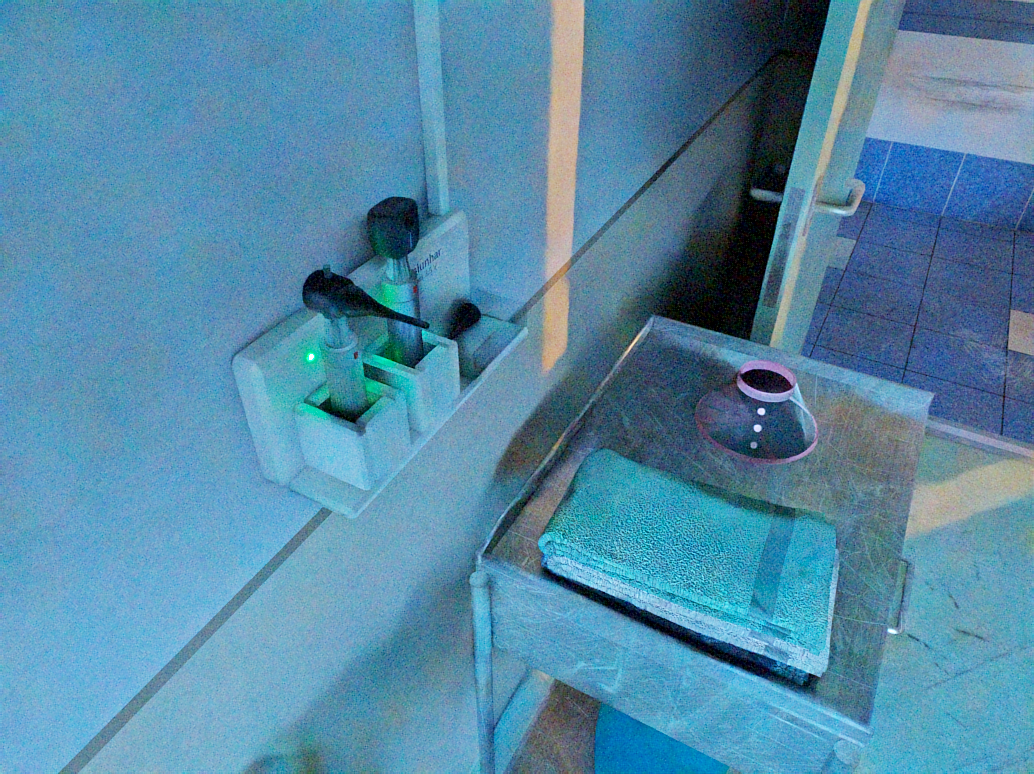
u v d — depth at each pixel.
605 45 0.996
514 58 0.797
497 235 0.887
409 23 0.628
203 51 0.463
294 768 0.845
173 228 0.483
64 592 0.495
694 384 1.180
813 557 0.835
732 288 2.444
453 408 0.694
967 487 2.197
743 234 2.324
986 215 3.478
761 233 2.294
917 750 1.601
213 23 0.463
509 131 0.836
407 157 0.683
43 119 0.392
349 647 0.873
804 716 0.755
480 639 0.952
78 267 0.434
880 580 0.887
